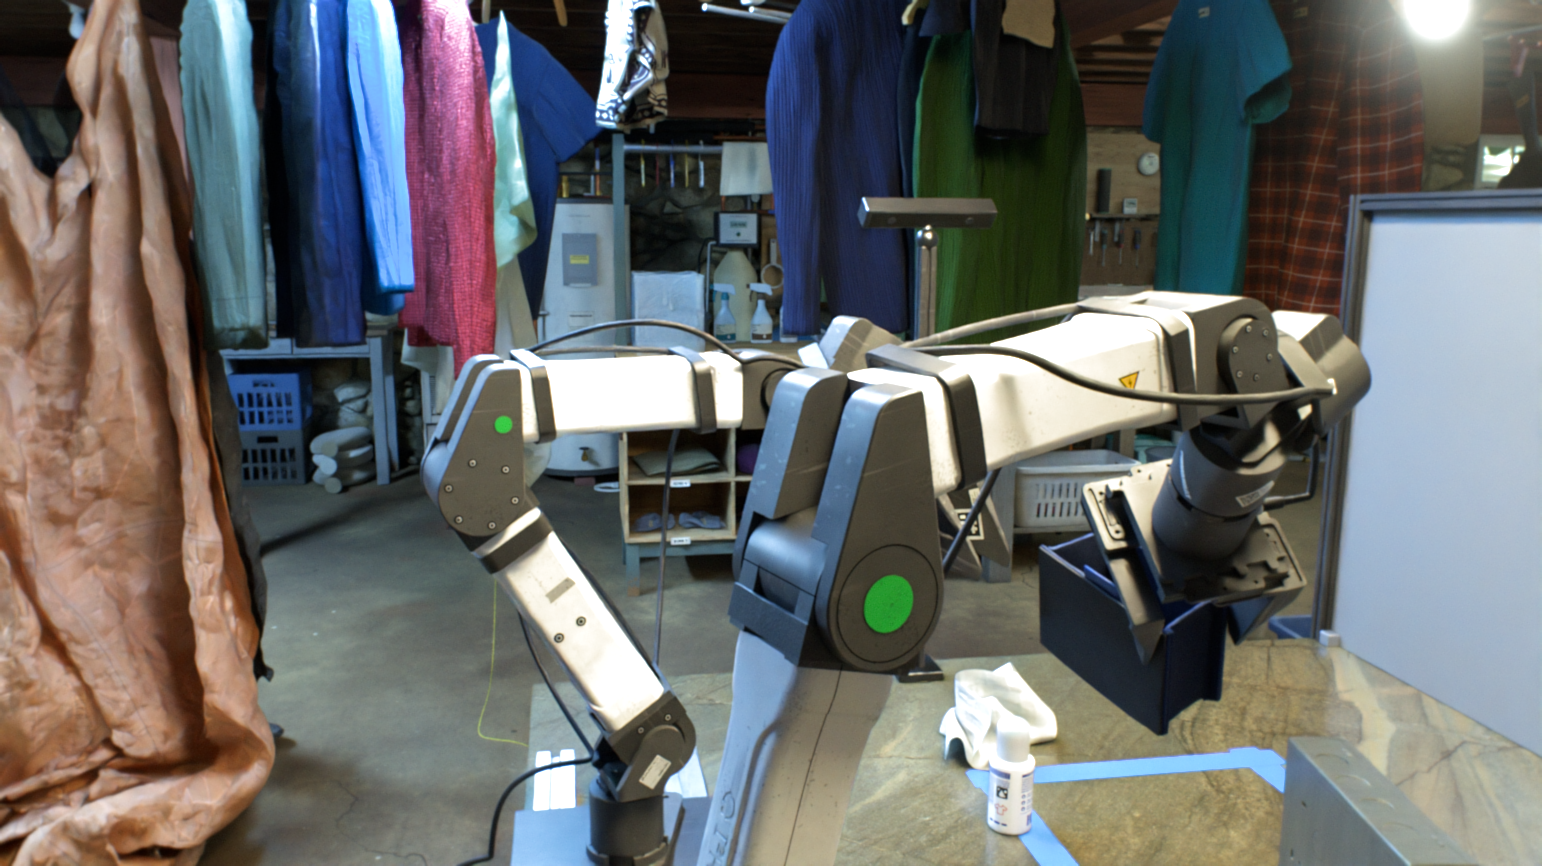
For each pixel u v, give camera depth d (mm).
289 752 2883
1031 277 2573
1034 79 2262
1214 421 637
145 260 2156
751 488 568
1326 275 2502
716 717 1383
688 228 6331
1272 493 5716
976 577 900
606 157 5998
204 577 2154
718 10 2240
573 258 5570
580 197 5607
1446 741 1327
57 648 2210
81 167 2164
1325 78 2456
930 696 1447
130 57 2124
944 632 3750
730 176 4155
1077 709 1411
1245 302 609
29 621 2119
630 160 6164
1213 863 1071
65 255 2168
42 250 2128
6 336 2194
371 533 4910
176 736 2286
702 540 4111
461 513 837
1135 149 6544
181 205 2208
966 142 2261
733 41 5202
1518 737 1319
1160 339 586
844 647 503
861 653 508
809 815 535
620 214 4107
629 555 4068
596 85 6049
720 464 4298
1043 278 2559
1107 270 6659
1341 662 1566
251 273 2005
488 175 2174
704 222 6287
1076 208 2691
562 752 1200
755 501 562
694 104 6146
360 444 5821
